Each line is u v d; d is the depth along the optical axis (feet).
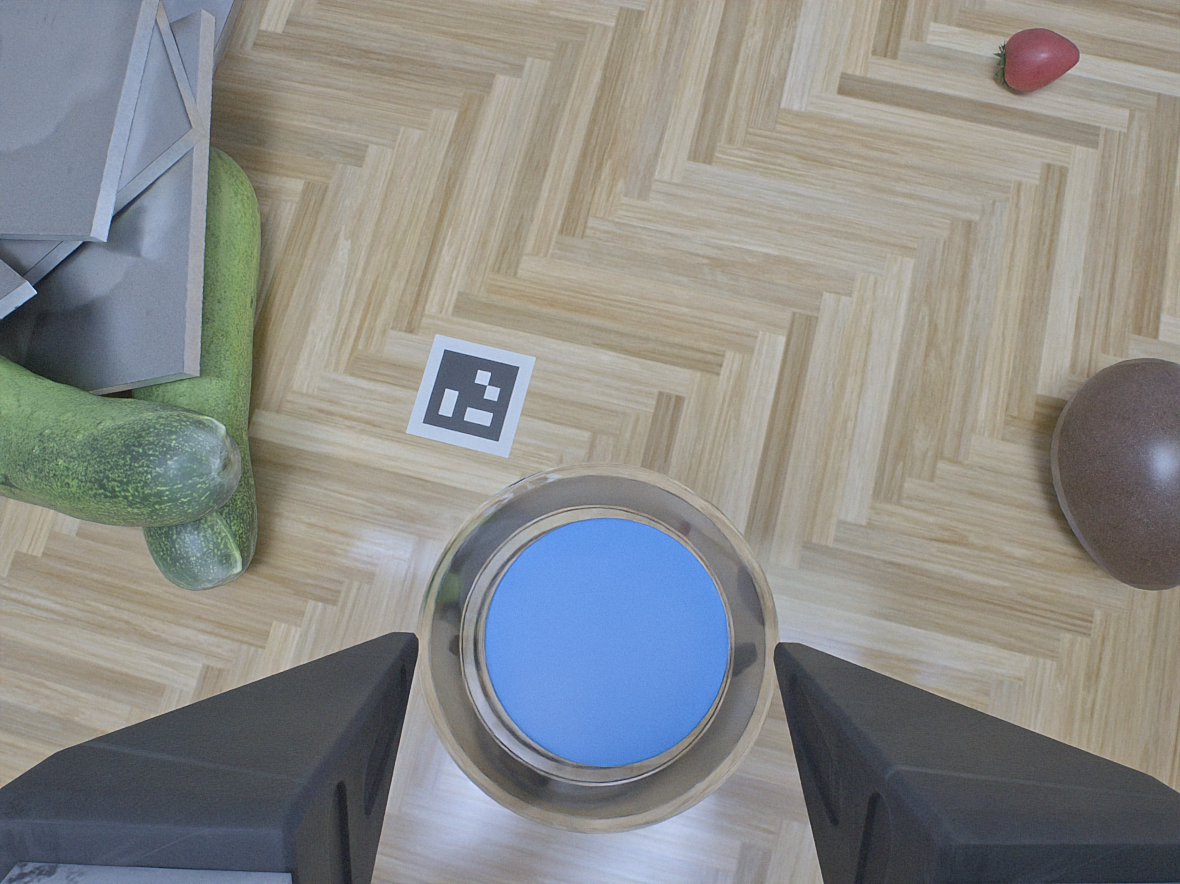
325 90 1.218
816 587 1.056
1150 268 1.122
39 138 1.032
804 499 1.078
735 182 1.167
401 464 1.106
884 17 1.209
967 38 1.198
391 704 0.375
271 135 1.207
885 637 1.041
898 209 1.151
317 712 0.310
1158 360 0.950
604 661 0.301
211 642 1.069
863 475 1.082
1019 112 1.173
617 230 1.159
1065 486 0.973
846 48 1.202
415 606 1.069
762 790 1.012
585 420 1.108
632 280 1.144
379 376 1.130
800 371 1.111
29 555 1.100
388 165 1.191
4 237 1.056
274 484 1.106
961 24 1.203
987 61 1.190
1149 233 1.132
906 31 1.204
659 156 1.178
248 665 1.062
